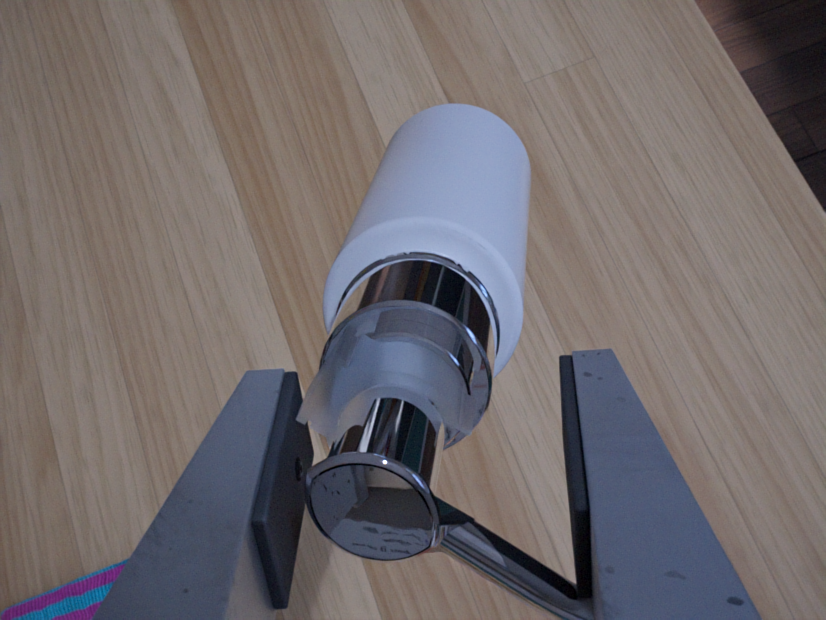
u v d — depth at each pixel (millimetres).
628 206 618
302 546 561
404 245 197
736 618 123
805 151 1590
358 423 155
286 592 156
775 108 1625
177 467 586
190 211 650
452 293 182
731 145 626
